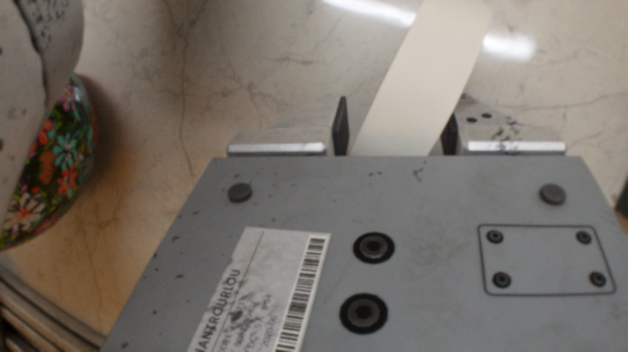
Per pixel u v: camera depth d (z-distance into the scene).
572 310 0.051
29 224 0.171
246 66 0.218
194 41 0.224
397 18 0.194
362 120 0.205
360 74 0.203
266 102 0.217
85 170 0.208
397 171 0.090
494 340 0.051
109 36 0.240
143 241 0.252
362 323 0.058
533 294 0.056
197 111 0.229
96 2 0.240
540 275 0.059
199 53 0.224
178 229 0.084
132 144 0.244
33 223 0.174
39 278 0.292
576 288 0.055
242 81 0.219
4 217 0.056
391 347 0.054
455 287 0.061
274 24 0.211
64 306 0.288
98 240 0.264
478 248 0.067
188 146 0.233
